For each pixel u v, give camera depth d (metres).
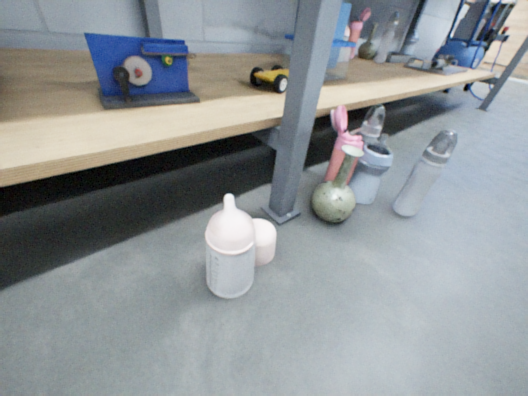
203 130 0.339
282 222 0.488
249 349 0.303
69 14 0.634
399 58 1.312
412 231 0.520
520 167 0.863
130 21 0.717
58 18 0.625
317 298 0.370
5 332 0.289
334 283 0.395
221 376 0.278
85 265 0.368
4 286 0.331
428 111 1.349
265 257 0.399
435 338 0.342
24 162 0.233
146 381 0.267
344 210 0.470
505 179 0.773
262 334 0.319
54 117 0.317
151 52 0.374
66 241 0.399
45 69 0.476
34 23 0.605
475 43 1.701
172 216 0.473
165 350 0.292
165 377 0.271
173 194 0.526
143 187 0.533
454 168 0.796
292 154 0.407
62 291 0.334
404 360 0.314
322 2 0.283
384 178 0.690
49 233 0.407
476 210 0.613
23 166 0.231
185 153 0.671
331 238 0.476
